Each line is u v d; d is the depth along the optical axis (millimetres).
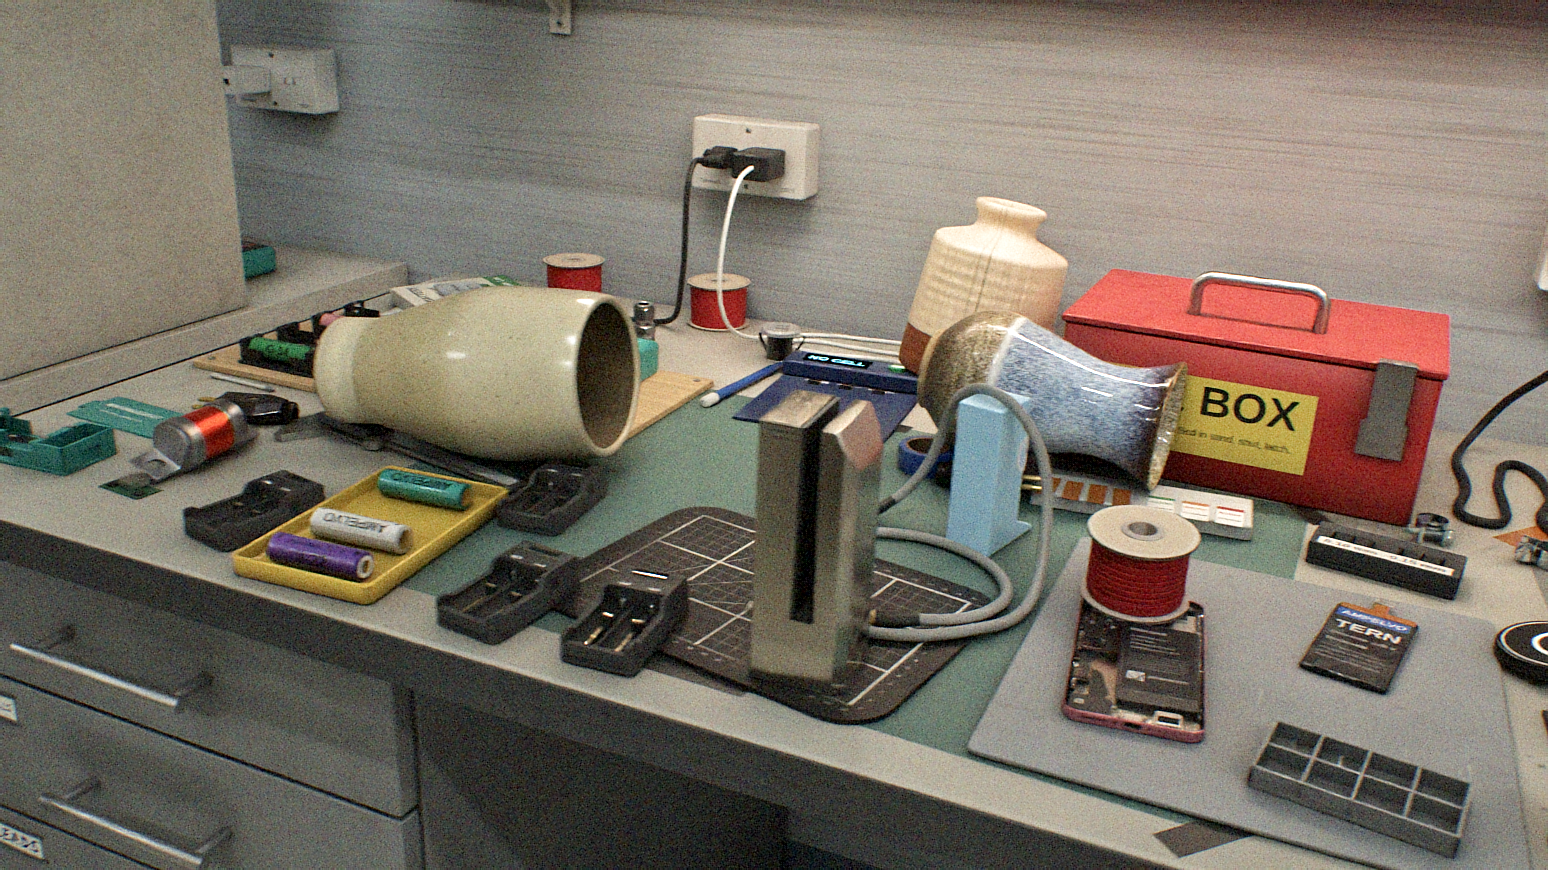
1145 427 888
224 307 1301
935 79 1206
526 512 857
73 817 907
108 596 873
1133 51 1127
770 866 1513
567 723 691
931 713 675
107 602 875
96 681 845
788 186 1262
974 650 737
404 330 923
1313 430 925
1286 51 1078
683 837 1251
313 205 1566
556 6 1322
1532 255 1050
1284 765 632
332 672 802
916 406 1121
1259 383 932
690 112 1320
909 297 1284
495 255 1477
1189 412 960
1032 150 1189
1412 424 894
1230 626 768
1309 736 646
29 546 841
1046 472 806
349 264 1509
